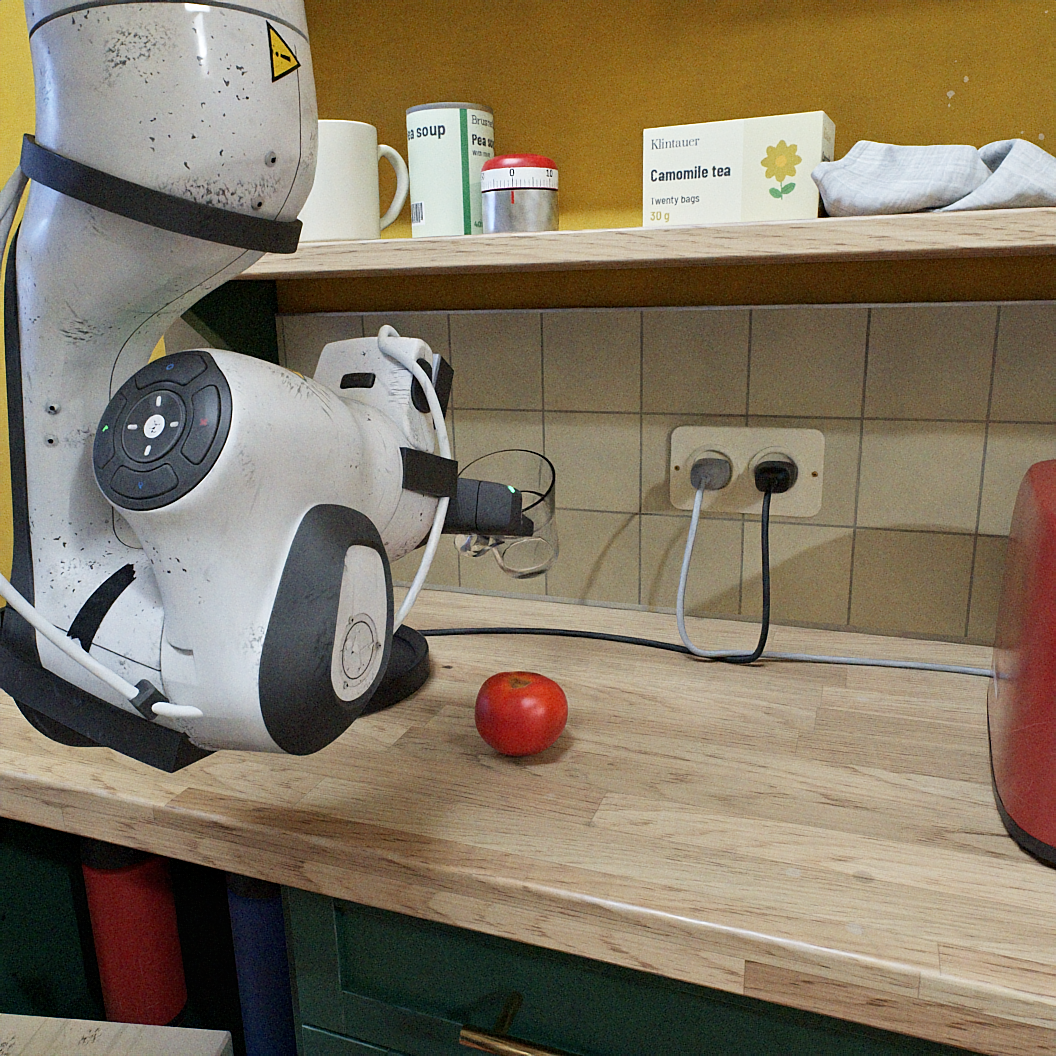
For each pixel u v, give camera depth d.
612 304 0.870
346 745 0.662
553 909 0.499
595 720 0.691
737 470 0.847
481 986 0.593
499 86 0.859
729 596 0.889
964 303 0.757
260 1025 0.828
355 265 0.724
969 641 0.817
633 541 0.910
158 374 0.373
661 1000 0.546
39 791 0.629
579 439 0.905
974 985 0.425
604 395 0.885
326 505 0.403
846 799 0.577
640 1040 0.558
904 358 0.783
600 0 0.810
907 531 0.816
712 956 0.471
